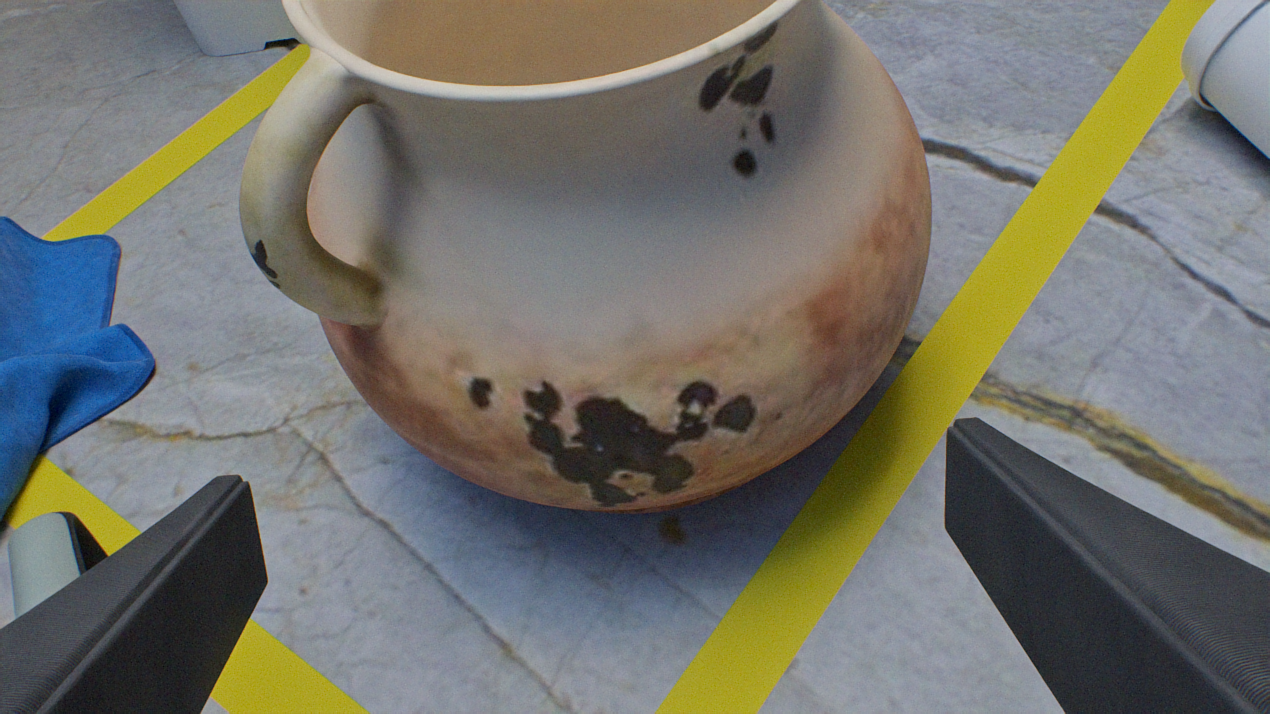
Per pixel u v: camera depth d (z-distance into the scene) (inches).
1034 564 4.63
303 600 17.43
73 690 3.72
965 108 23.15
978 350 19.00
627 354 13.10
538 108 11.21
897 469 17.66
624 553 17.28
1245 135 20.63
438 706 16.02
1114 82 23.09
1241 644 3.40
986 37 24.61
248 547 5.52
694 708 15.54
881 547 16.81
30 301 22.24
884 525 17.05
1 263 22.16
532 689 16.02
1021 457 5.11
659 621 16.46
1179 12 24.33
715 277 13.03
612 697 15.79
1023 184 21.49
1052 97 23.04
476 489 18.40
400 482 18.68
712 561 17.00
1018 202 21.19
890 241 14.34
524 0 18.55
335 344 15.37
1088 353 18.69
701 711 15.50
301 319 21.49
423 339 13.74
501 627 16.71
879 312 14.39
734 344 13.27
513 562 17.41
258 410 20.11
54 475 19.68
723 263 13.03
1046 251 20.28
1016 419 18.01
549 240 12.81
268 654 16.88
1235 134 21.67
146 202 24.42
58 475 19.67
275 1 26.74
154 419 20.27
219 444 19.70
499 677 16.20
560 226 12.73
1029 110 22.86
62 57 28.71
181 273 22.77
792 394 13.93
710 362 13.26
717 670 15.85
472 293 13.26
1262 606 3.62
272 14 27.02
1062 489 4.70
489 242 13.02
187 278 22.65
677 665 15.98
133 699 4.15
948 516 5.80
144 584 4.43
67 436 20.21
